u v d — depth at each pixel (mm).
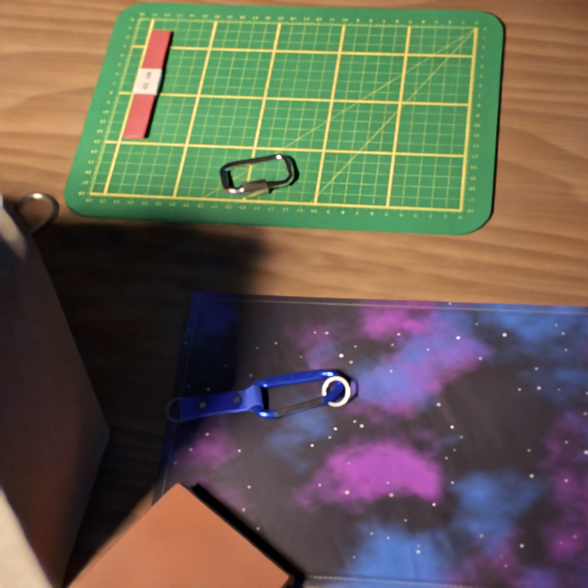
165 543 794
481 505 814
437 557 796
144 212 972
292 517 819
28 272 717
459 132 993
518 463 829
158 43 1068
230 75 1048
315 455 843
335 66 1045
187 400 869
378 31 1064
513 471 826
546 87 1018
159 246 957
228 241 954
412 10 1075
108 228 970
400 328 895
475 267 923
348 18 1076
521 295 906
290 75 1043
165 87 1046
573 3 1069
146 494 839
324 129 1006
